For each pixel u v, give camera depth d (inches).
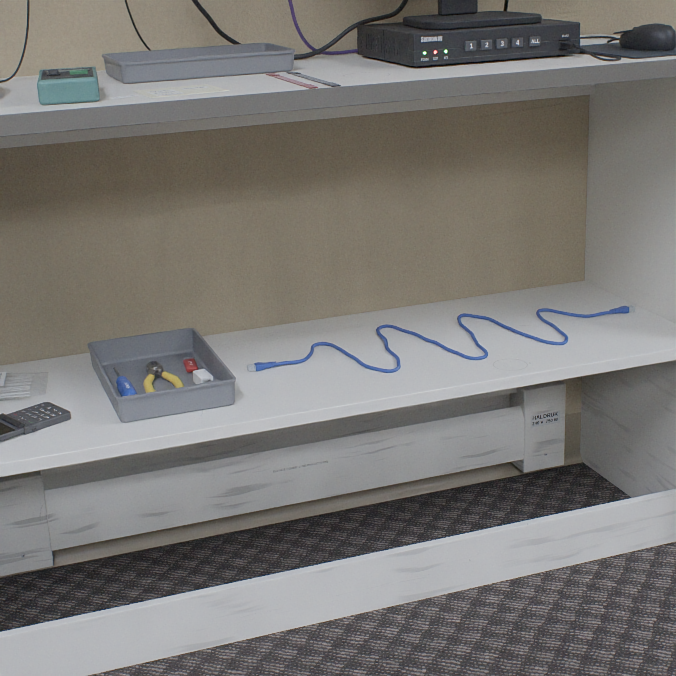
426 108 78.29
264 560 78.69
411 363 71.80
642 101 77.02
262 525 83.29
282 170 77.01
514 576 75.23
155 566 78.50
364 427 84.03
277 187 77.22
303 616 70.79
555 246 85.48
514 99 80.24
